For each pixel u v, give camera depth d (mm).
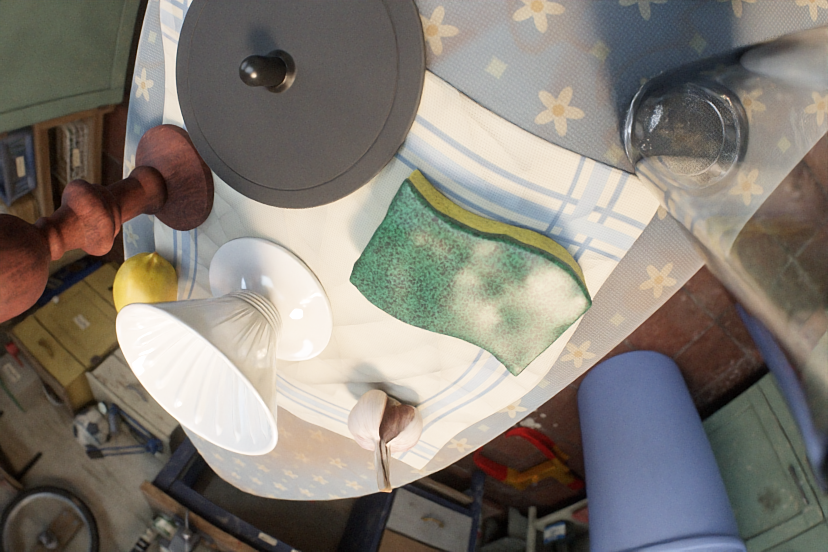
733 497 854
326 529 1672
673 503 687
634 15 111
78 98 830
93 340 1328
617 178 149
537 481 1764
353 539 1481
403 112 152
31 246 105
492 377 230
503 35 131
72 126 1106
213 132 175
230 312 176
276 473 412
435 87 149
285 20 138
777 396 894
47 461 1091
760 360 1069
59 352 1177
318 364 265
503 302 169
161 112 184
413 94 147
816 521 533
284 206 189
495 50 135
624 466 869
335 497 405
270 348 192
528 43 130
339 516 1763
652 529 665
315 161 172
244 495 1587
